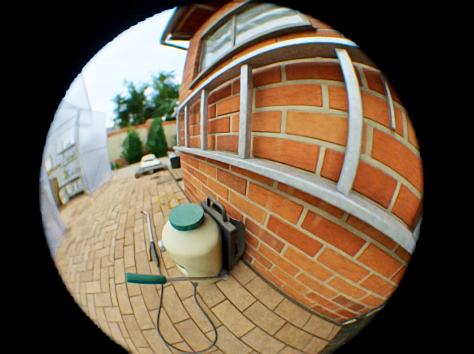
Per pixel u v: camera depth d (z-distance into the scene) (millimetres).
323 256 225
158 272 452
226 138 450
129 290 263
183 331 171
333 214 200
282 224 341
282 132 261
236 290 426
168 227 338
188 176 1040
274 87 214
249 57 146
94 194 1103
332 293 171
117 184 1568
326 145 181
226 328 224
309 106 174
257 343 131
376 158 83
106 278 226
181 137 968
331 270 199
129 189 1391
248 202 452
